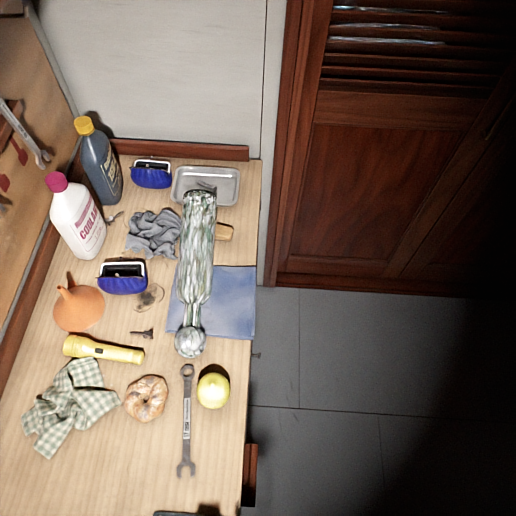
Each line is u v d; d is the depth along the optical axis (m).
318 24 0.981
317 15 0.964
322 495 1.546
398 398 1.738
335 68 1.078
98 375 0.871
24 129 0.818
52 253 1.017
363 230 1.710
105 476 0.775
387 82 1.105
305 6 0.864
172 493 0.762
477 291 2.013
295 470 1.588
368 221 1.655
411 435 1.663
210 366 0.889
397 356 1.834
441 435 1.665
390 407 1.719
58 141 1.022
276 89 1.053
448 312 1.952
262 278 1.945
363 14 0.957
